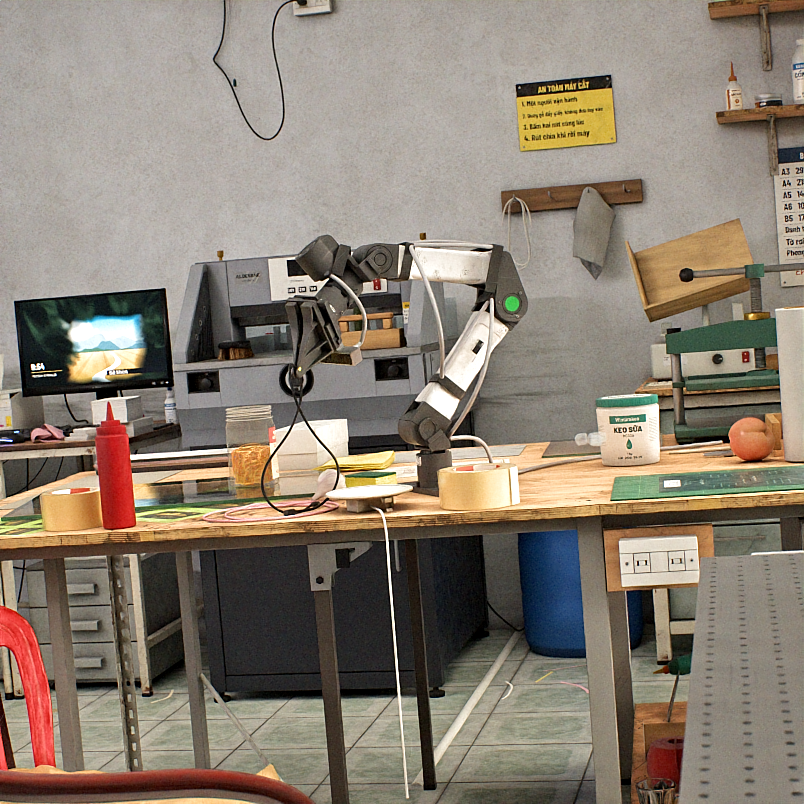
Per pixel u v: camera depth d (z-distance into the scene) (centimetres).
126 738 381.4
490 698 448.9
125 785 159.0
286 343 515.7
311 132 539.2
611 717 264.9
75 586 489.2
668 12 512.0
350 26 533.6
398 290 469.9
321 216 540.7
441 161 530.9
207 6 543.1
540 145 523.3
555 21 519.6
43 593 494.4
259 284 478.5
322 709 451.4
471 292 532.3
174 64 547.1
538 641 494.2
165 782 159.1
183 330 464.0
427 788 369.7
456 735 414.1
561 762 383.4
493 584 538.6
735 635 132.2
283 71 539.5
